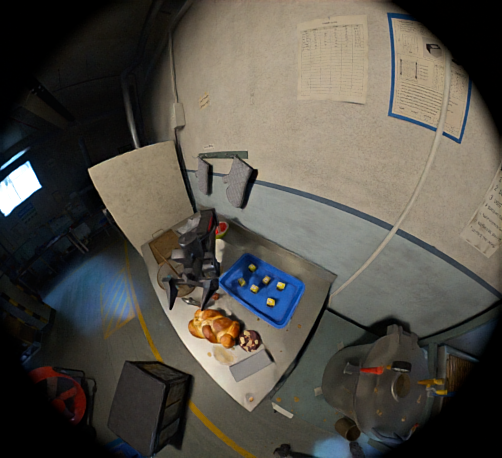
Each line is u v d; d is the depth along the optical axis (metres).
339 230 0.420
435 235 0.146
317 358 0.392
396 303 0.309
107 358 0.430
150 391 0.249
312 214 0.474
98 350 0.443
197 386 0.506
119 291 1.125
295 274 0.592
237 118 0.443
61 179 0.968
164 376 0.413
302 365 0.379
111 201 0.597
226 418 0.300
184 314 0.441
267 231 0.725
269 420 0.284
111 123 1.482
